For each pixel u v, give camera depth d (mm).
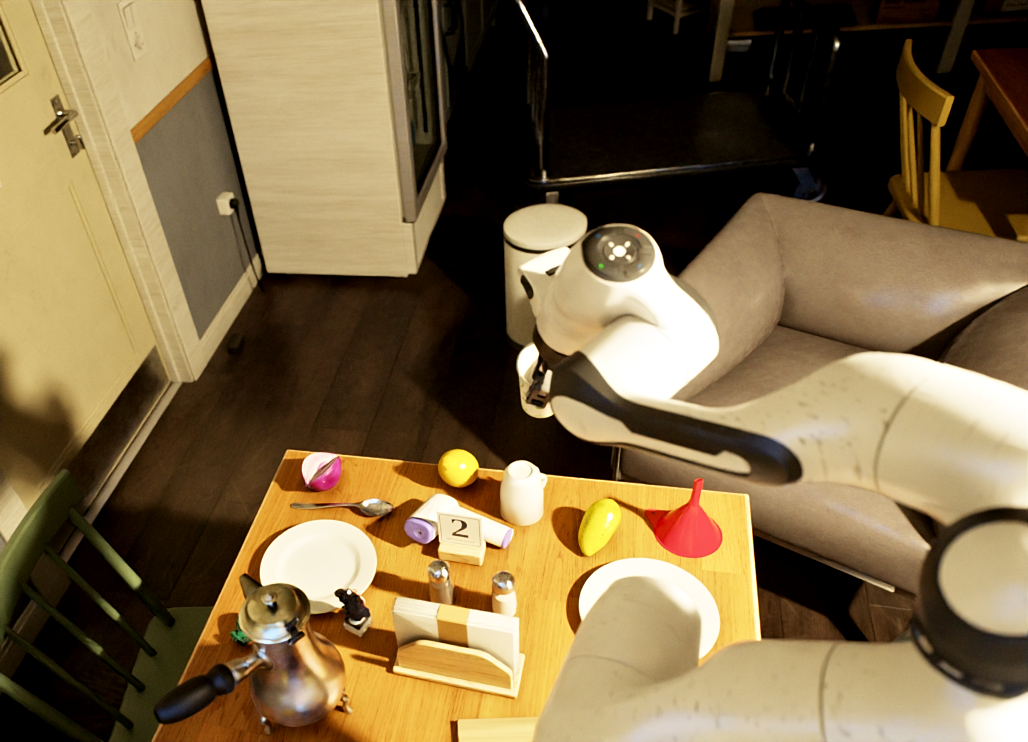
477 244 3415
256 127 2980
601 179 3103
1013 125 2218
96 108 2319
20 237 2199
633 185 3591
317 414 2767
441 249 3427
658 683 683
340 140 2926
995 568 490
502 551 1325
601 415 791
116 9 2367
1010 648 483
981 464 566
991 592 488
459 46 4247
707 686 648
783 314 2027
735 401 1854
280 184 3117
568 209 2676
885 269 1842
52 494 1422
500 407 2665
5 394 2196
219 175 3057
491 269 3264
